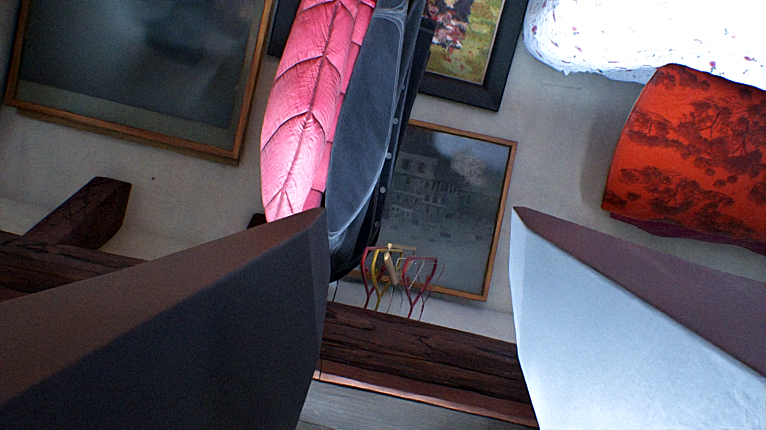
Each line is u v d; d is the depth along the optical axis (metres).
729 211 2.346
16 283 1.928
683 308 0.056
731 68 2.154
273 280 0.081
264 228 0.091
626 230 2.691
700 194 2.328
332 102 1.910
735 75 2.156
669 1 1.702
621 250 0.076
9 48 2.490
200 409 0.065
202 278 0.067
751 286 0.062
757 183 2.300
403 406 1.842
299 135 1.870
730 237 2.452
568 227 0.089
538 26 2.406
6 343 0.050
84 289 0.064
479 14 2.583
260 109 2.598
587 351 0.072
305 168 1.899
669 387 0.055
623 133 2.337
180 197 2.585
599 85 2.675
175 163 2.582
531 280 0.090
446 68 2.613
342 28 1.912
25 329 0.053
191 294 0.062
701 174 2.286
